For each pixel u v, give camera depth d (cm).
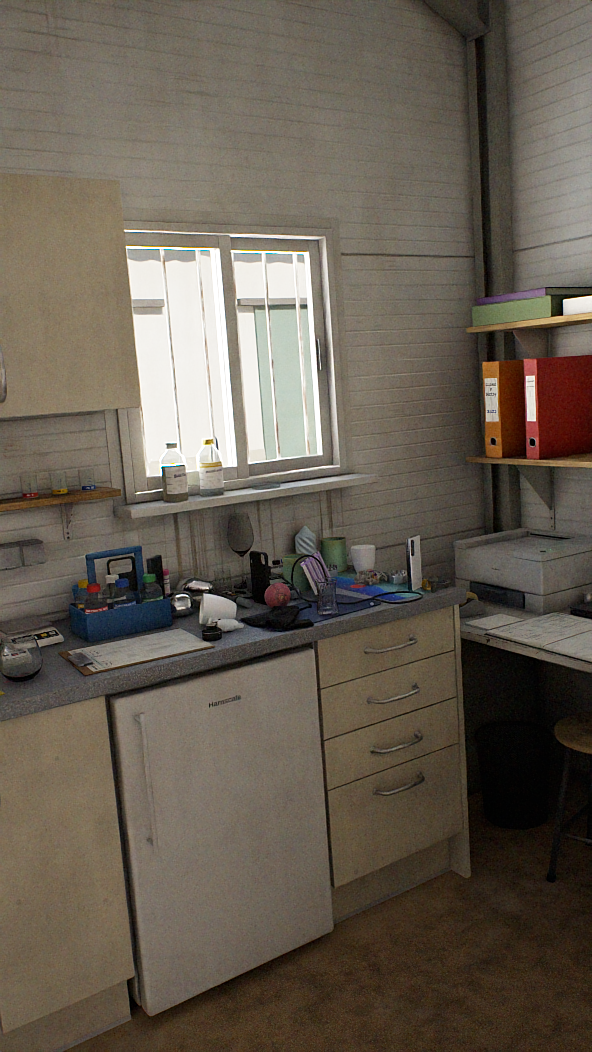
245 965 233.4
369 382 313.1
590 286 301.6
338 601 257.3
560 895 265.6
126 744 209.2
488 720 333.5
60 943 206.7
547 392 291.0
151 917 217.0
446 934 250.9
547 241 313.5
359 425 312.4
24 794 198.8
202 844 223.0
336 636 242.1
